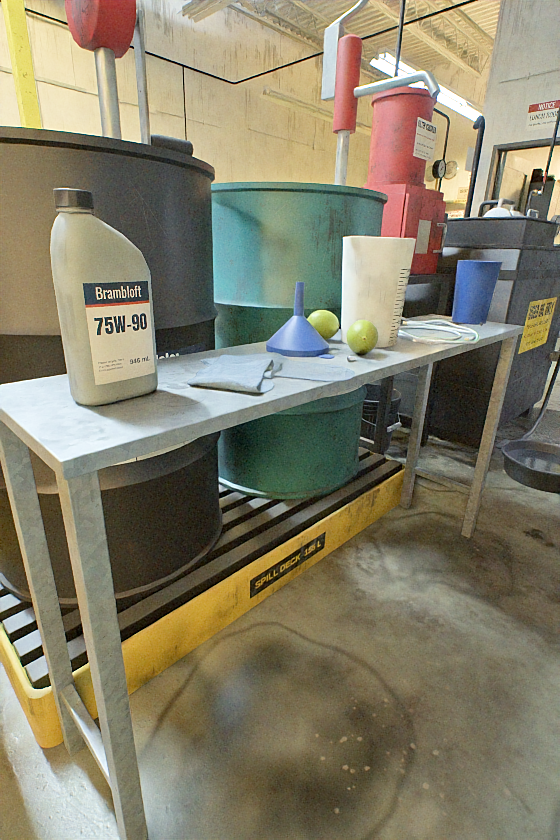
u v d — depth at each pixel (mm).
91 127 6294
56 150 644
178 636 964
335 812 730
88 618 463
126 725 544
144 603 948
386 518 1543
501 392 1266
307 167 9404
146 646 903
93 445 414
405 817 727
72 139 639
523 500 1685
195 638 1007
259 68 7943
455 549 1390
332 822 717
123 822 592
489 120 5101
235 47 7508
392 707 902
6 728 840
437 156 9926
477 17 7489
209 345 972
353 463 1487
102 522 440
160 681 940
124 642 866
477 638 1071
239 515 1271
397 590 1215
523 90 4807
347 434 1386
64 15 5720
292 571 1226
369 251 804
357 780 775
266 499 1357
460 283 1195
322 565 1302
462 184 9695
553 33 4517
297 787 762
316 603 1162
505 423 2233
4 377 755
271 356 727
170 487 935
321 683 946
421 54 8950
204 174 847
